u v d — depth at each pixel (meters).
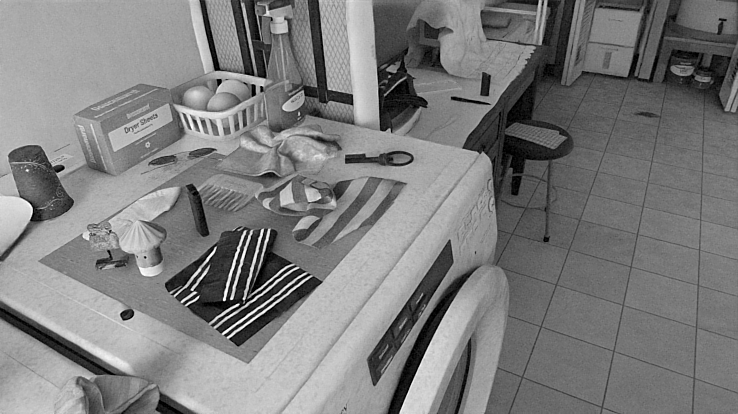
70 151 1.085
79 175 0.974
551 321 1.935
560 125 3.316
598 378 1.719
